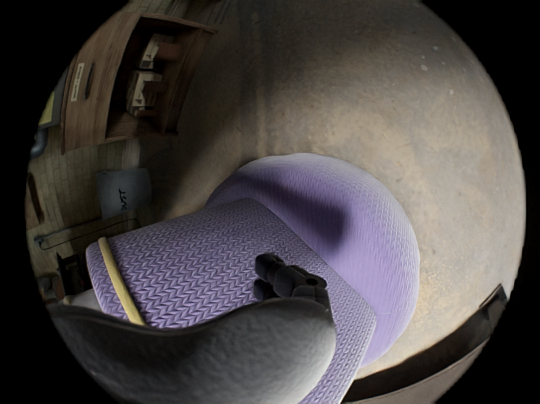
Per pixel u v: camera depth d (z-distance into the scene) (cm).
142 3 36.9
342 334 19.2
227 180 38.8
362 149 38.3
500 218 19.7
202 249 20.5
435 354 30.9
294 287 9.8
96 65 26.8
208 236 22.4
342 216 25.9
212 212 26.6
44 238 62.8
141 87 56.2
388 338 24.3
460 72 18.4
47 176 53.9
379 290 24.0
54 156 54.4
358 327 21.1
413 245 26.1
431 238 32.4
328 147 42.6
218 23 51.7
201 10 55.5
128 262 14.6
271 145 51.2
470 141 22.7
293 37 39.1
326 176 28.8
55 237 75.0
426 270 33.7
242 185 35.0
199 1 55.1
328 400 11.9
